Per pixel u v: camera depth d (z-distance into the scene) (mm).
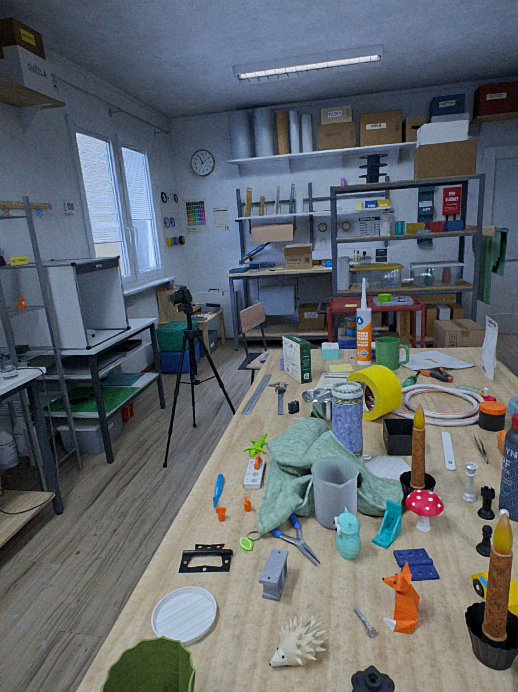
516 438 664
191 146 5201
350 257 5163
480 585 560
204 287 5654
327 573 618
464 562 621
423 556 632
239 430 1073
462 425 1015
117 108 3776
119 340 2811
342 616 550
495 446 920
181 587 612
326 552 658
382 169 4889
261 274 4711
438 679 467
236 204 5290
